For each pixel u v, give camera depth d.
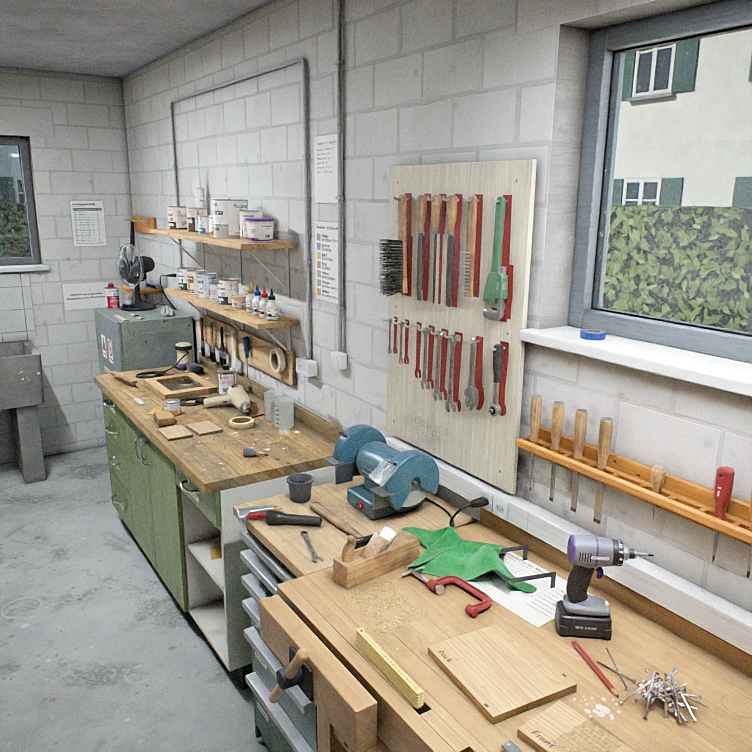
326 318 2.750
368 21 2.258
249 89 3.064
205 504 2.509
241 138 3.202
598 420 1.683
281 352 3.052
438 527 2.035
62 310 4.805
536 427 1.782
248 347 3.351
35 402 4.360
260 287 3.241
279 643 1.588
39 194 4.578
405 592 1.701
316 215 2.710
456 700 1.340
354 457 2.219
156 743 2.384
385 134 2.261
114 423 3.628
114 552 3.640
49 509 4.124
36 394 4.351
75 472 4.668
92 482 4.511
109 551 3.650
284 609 1.627
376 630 1.552
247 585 2.154
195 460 2.578
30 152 4.540
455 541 1.924
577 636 1.538
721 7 1.415
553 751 1.196
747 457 1.383
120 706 2.553
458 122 1.962
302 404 3.032
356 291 2.535
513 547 1.833
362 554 1.782
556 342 1.709
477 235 1.905
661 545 1.579
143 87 4.328
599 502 1.647
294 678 1.469
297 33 2.650
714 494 1.387
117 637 2.948
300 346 2.973
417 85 2.092
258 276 3.243
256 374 3.414
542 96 1.698
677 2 1.435
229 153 3.340
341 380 2.714
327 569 1.802
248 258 3.311
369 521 2.068
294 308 2.974
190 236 3.209
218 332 3.719
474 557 1.809
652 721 1.291
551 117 1.683
